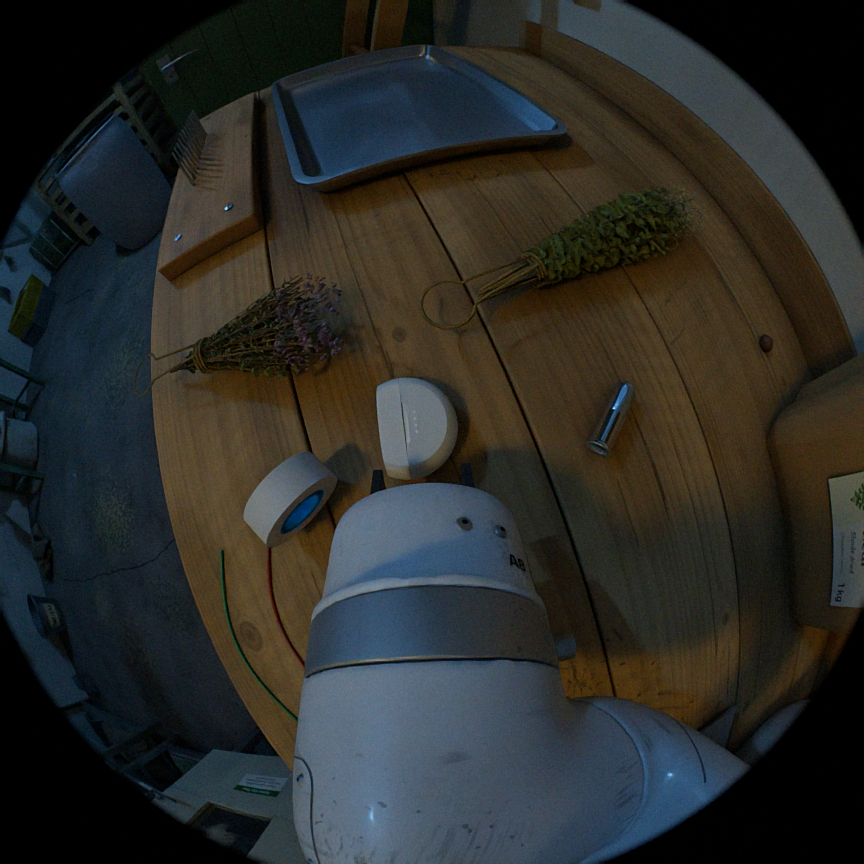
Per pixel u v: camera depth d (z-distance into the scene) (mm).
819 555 135
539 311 238
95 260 1400
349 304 244
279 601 204
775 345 231
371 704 57
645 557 203
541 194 263
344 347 237
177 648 954
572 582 203
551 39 290
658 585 198
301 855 182
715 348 231
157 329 249
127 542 1041
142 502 1074
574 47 270
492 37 424
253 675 192
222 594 205
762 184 177
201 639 967
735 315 238
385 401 203
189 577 207
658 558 202
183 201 255
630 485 213
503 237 252
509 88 272
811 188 104
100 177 719
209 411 231
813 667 138
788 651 162
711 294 242
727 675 171
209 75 439
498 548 112
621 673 186
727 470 211
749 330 235
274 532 169
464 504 124
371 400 229
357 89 317
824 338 185
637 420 221
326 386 232
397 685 60
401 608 77
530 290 242
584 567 205
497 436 223
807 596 145
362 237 256
